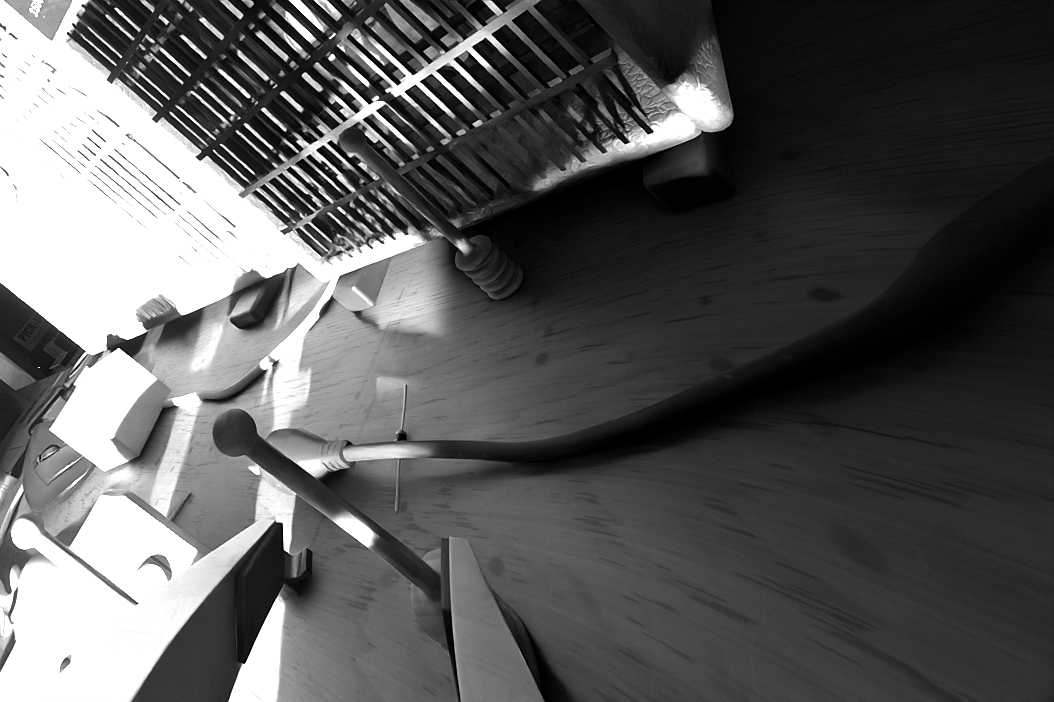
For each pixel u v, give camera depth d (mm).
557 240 275
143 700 89
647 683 155
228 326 543
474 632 102
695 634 154
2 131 547
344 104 287
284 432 293
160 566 278
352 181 320
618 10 203
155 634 99
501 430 223
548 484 193
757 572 153
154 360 652
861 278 175
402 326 326
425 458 244
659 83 212
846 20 243
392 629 203
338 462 261
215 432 160
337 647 215
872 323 162
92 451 504
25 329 6656
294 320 440
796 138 216
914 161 191
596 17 208
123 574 271
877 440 155
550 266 267
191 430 446
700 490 165
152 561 279
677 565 160
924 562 145
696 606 155
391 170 270
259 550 136
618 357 206
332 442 269
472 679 92
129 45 331
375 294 366
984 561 143
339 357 354
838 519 151
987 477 148
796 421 163
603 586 167
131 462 493
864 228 184
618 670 159
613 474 180
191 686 102
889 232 180
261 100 310
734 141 233
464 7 230
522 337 249
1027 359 156
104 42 376
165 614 104
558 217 287
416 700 186
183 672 100
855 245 182
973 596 142
